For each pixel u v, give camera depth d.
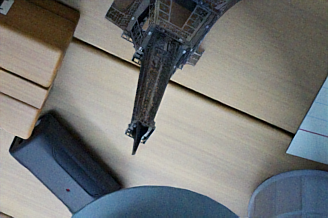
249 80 0.411
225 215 0.130
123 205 0.131
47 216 0.525
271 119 0.425
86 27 0.412
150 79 0.322
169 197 0.130
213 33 0.397
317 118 0.417
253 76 0.409
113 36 0.412
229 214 0.130
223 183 0.466
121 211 0.131
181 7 0.391
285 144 0.435
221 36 0.397
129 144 0.462
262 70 0.405
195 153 0.455
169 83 0.427
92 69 0.430
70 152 0.451
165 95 0.431
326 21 0.379
